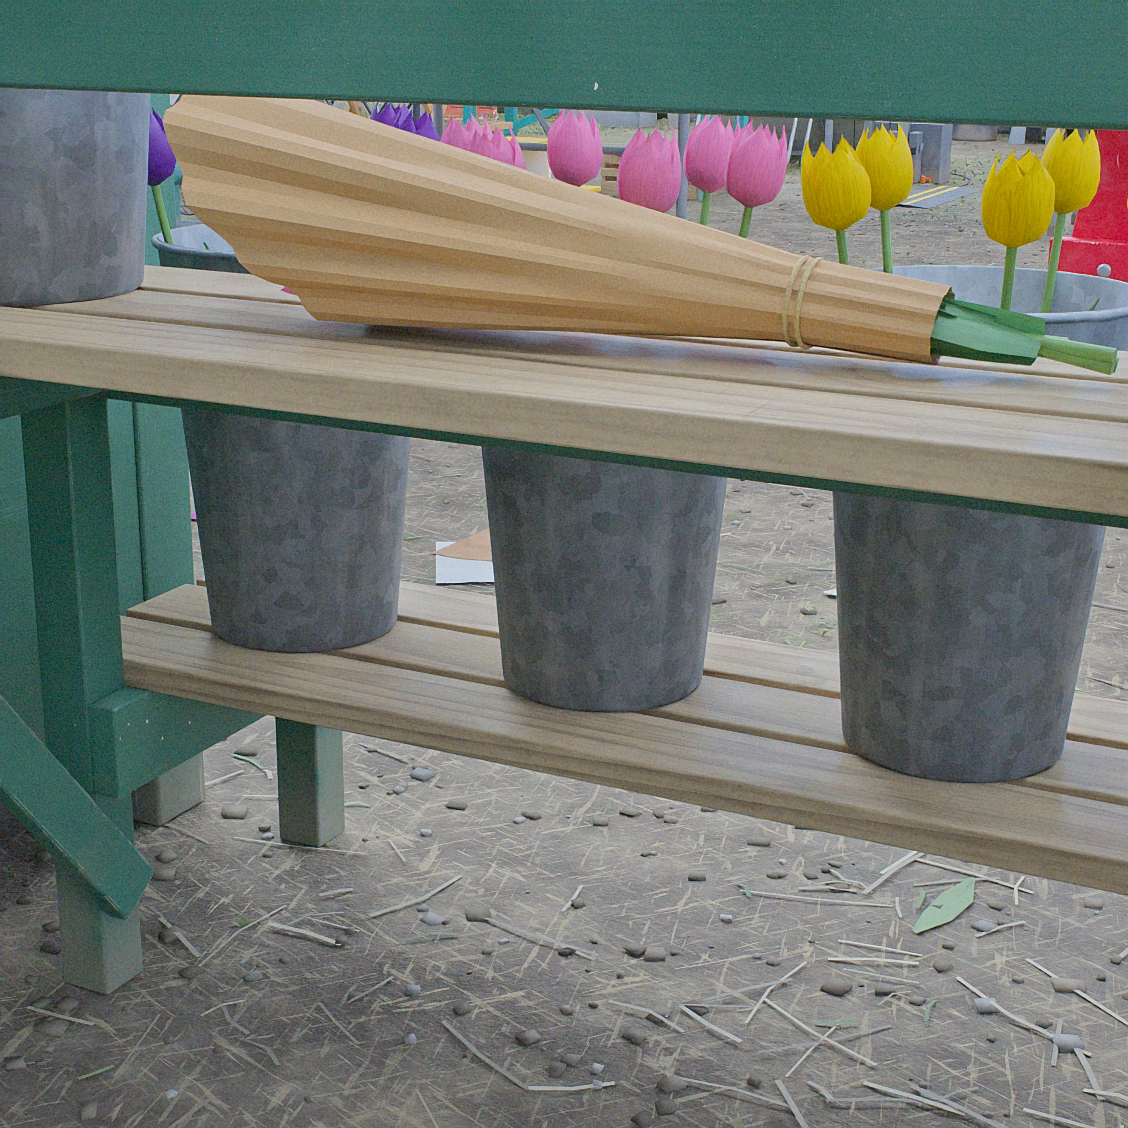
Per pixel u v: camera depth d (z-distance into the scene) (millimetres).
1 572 1477
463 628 1457
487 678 1349
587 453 1138
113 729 1347
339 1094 1298
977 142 9575
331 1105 1285
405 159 952
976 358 883
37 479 1318
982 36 652
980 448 754
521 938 1513
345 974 1456
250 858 1649
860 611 1175
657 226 921
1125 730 1260
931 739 1167
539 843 1682
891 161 1200
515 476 1246
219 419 1339
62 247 1063
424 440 3178
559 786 1802
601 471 1217
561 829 1710
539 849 1670
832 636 2227
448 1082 1313
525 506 1248
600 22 715
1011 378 887
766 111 695
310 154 938
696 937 1517
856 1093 1304
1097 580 2447
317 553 1366
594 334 992
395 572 1429
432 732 1270
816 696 1317
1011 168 1022
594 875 1622
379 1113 1277
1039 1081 1320
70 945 1425
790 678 1351
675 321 914
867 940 1514
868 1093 1304
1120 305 1178
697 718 1279
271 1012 1401
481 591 2369
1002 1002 1423
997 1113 1282
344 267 940
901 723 1174
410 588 1547
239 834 1695
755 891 1589
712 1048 1358
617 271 908
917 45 663
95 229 1073
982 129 9602
